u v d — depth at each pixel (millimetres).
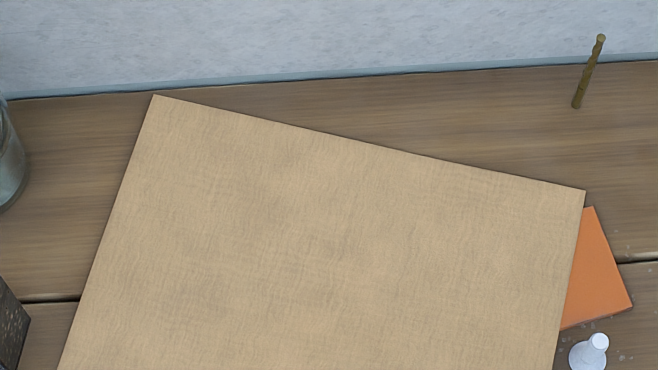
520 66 872
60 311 784
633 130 839
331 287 784
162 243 799
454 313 771
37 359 771
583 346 770
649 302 788
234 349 766
